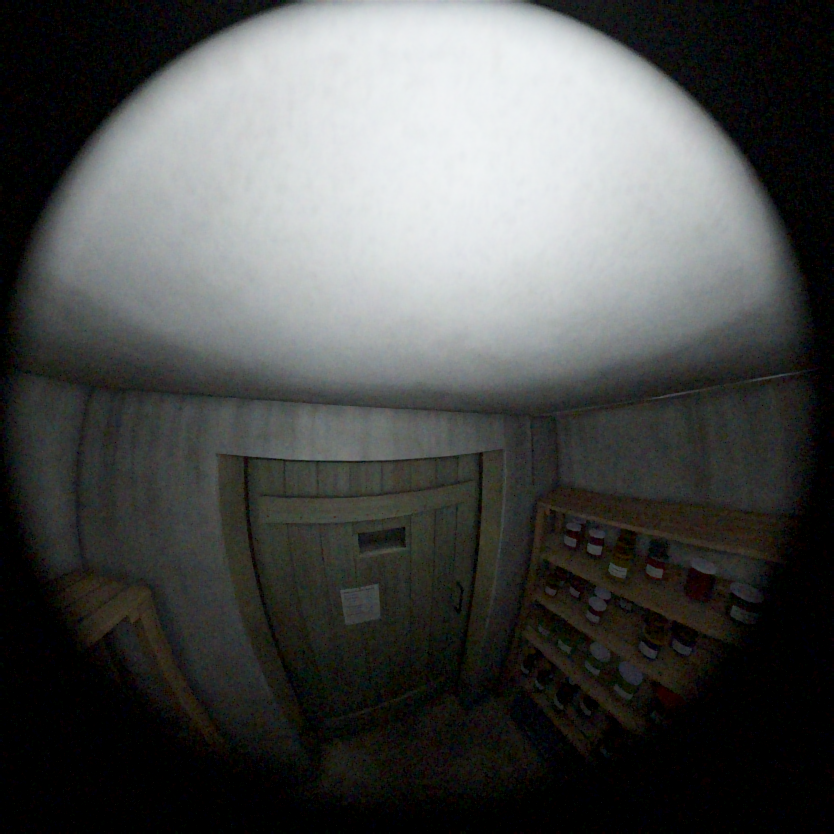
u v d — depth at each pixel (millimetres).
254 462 387
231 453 266
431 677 363
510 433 592
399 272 57
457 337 105
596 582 263
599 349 94
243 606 195
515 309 73
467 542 603
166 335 59
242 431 285
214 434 255
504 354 125
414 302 75
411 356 136
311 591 353
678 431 245
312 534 409
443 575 533
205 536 195
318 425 357
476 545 611
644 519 234
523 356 125
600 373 141
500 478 568
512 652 374
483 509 621
